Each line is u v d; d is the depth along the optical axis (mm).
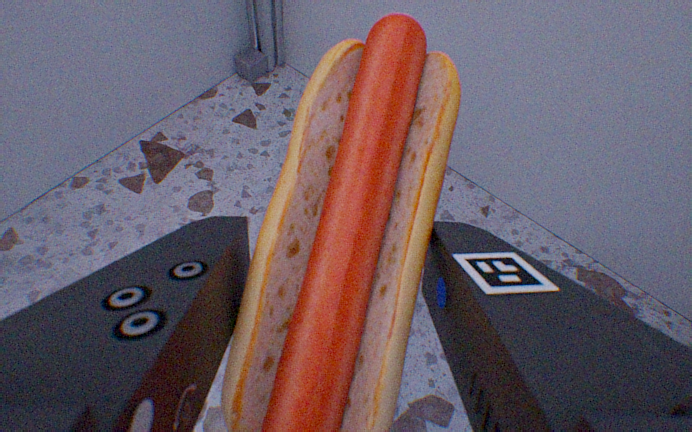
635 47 241
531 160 347
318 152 107
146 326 61
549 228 388
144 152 386
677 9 217
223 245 91
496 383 62
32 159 320
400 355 92
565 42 265
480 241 98
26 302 298
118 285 73
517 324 65
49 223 335
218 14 388
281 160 400
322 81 104
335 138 112
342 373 86
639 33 235
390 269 100
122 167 374
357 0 350
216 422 271
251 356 89
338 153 102
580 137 303
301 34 428
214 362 82
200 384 74
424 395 295
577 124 298
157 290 72
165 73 378
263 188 379
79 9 282
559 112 301
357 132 98
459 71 333
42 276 310
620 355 59
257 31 434
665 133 263
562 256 377
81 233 333
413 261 97
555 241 385
